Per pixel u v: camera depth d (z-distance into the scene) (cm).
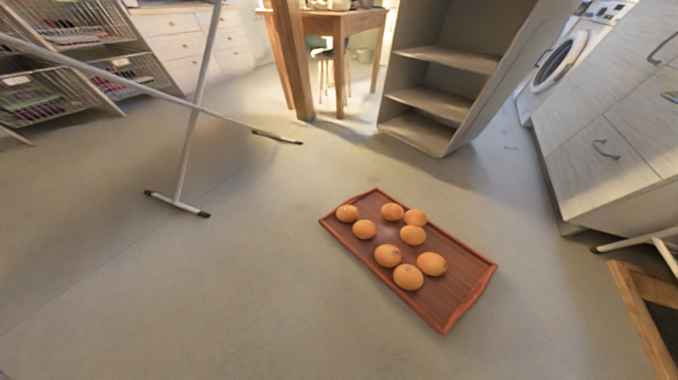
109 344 55.6
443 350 56.3
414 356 55.2
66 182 100.4
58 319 59.5
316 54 144.6
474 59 92.5
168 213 88.1
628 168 62.8
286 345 56.3
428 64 126.8
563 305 65.2
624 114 72.6
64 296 63.9
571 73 117.9
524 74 94.7
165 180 103.0
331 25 106.6
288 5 94.1
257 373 52.1
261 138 134.0
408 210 88.0
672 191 54.4
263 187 100.9
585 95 97.4
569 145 92.4
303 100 136.4
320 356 54.8
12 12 99.5
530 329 60.3
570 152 89.7
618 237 84.2
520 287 68.9
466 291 65.5
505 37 94.6
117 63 137.1
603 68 93.9
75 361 53.0
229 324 59.5
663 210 59.4
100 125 141.7
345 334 58.4
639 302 63.9
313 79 225.2
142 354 54.3
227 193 97.4
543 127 120.4
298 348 55.9
